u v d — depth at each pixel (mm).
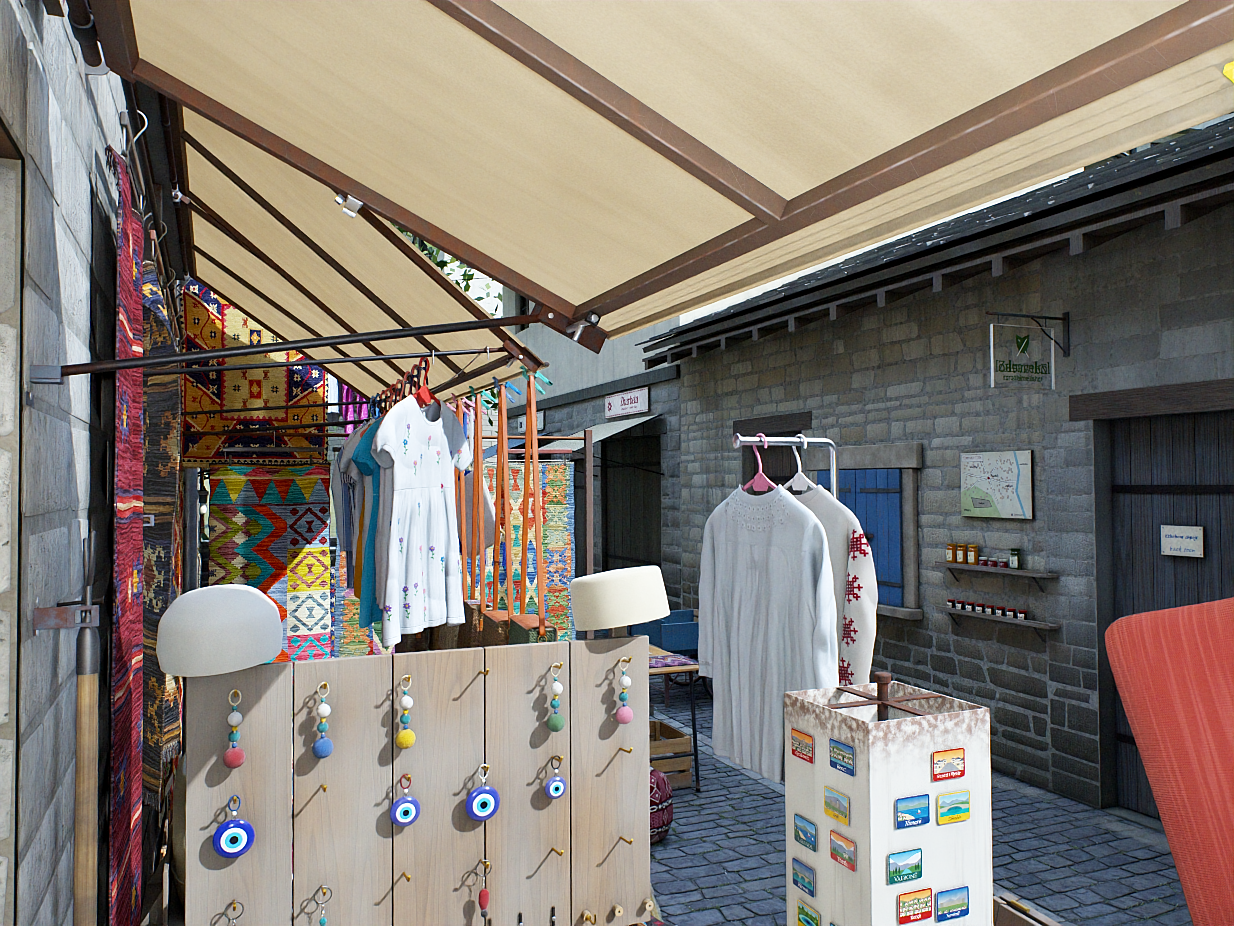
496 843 1650
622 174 886
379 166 1099
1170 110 552
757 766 2227
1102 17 511
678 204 901
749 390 8978
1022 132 619
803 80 654
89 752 1227
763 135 739
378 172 1123
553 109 825
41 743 1114
